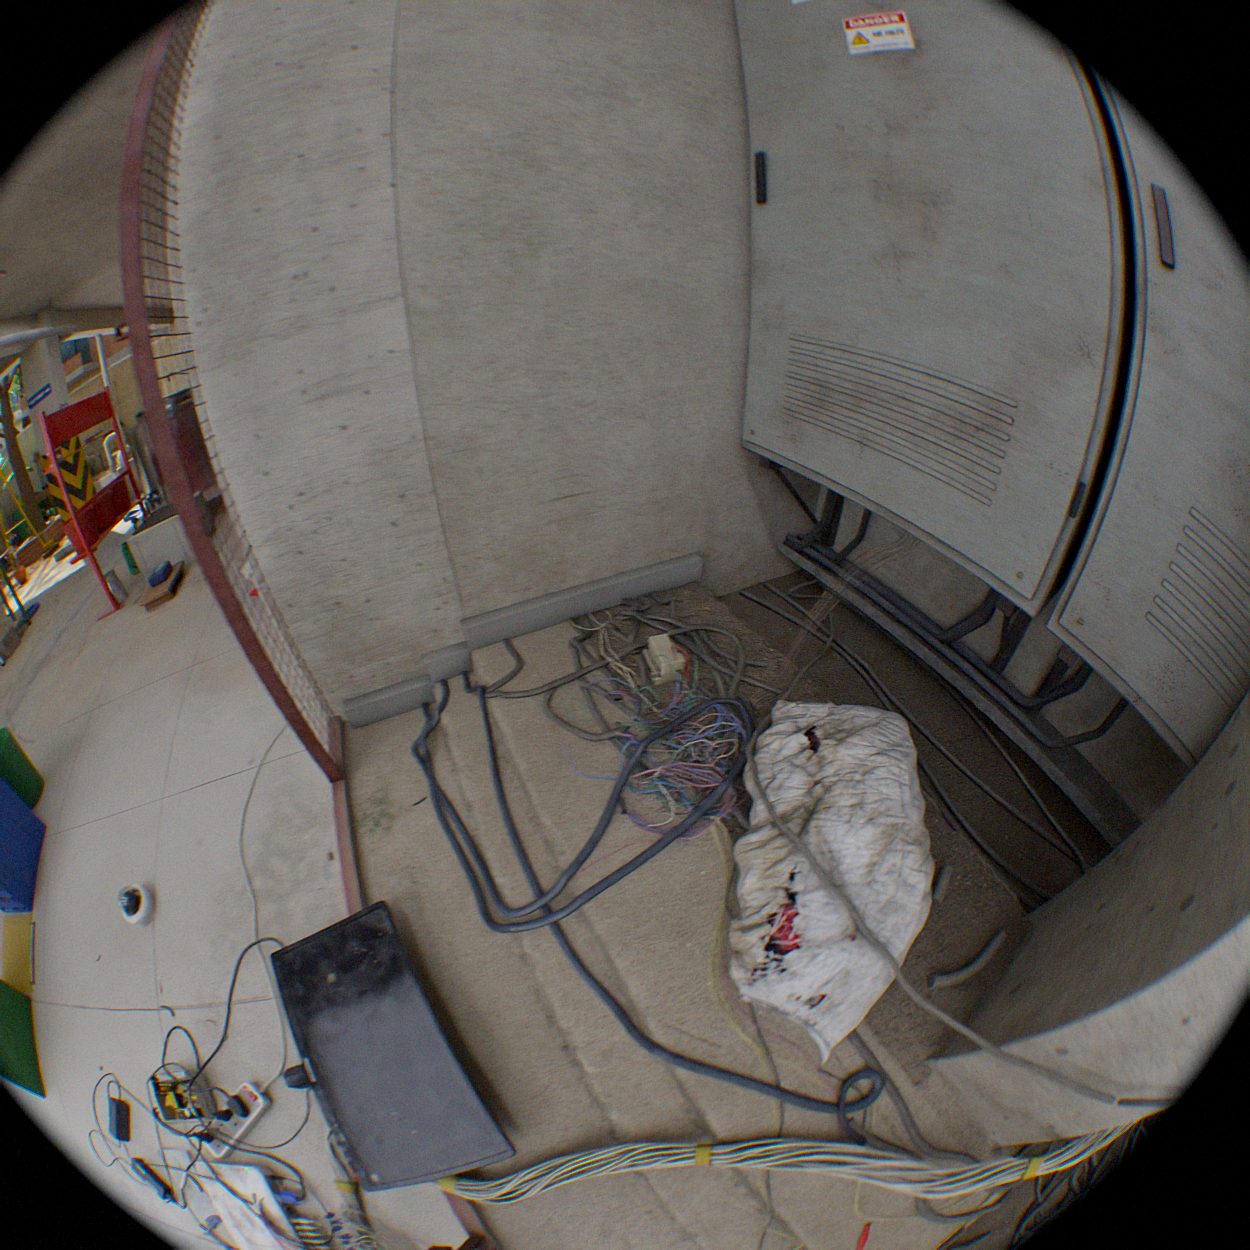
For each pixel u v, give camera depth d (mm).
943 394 588
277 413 681
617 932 626
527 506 1044
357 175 474
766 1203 241
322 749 889
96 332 2352
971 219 360
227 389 602
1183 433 199
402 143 464
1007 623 707
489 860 803
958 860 632
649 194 700
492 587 1127
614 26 369
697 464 1177
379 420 789
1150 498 293
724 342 992
